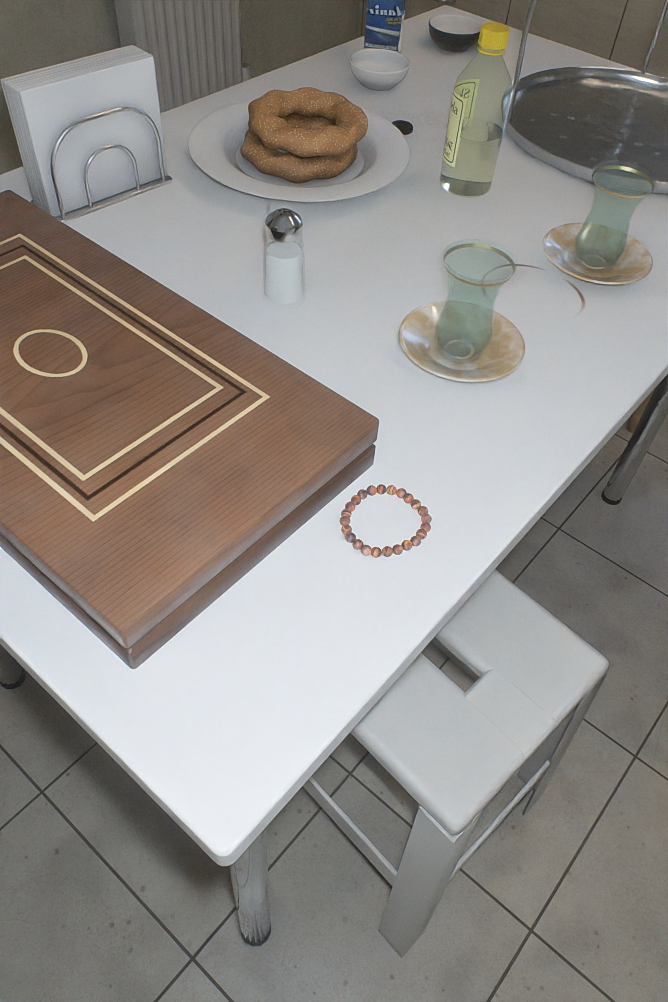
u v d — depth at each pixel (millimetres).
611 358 691
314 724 450
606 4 2104
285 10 2374
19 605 489
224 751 436
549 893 1080
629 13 2079
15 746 1169
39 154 728
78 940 1008
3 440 515
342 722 452
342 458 535
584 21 2165
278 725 448
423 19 1229
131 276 645
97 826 1102
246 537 485
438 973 1009
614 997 1003
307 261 762
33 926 1015
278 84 1032
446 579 523
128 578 450
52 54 1878
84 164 767
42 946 1001
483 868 1096
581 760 1209
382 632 493
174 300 627
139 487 495
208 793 420
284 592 508
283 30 2411
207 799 418
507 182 893
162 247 763
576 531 1512
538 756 1093
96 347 583
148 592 445
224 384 565
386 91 1039
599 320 727
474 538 547
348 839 1111
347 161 851
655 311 742
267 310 706
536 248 804
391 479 579
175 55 2021
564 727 988
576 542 1494
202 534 474
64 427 526
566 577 1438
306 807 1137
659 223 853
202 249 765
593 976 1017
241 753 436
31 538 464
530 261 787
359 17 2626
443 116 999
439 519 557
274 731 445
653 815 1160
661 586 1438
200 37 2053
